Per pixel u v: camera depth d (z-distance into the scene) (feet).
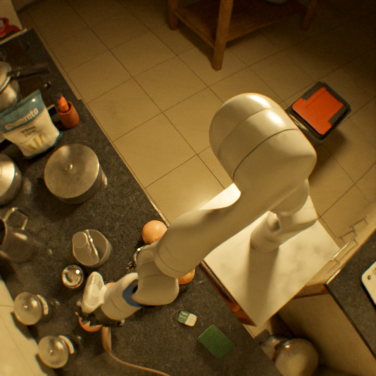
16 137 2.996
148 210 3.365
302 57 7.994
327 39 8.405
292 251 3.183
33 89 3.889
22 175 3.444
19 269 3.066
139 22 8.216
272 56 7.918
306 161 0.950
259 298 3.008
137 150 6.748
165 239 1.477
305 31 8.431
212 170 6.653
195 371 2.809
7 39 3.750
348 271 3.202
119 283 1.916
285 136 0.953
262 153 0.950
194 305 3.046
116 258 3.175
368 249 3.296
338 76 7.846
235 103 1.021
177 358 2.851
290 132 0.967
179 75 7.510
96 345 2.852
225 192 3.378
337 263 3.746
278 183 0.962
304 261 3.149
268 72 7.693
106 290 2.039
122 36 7.984
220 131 1.044
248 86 7.480
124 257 3.183
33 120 2.941
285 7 7.695
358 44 8.493
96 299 1.984
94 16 8.327
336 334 3.596
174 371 2.801
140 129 6.929
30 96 2.818
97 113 7.048
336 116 5.318
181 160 6.705
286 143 0.941
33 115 2.903
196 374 2.798
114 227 3.286
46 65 3.308
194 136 6.918
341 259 3.910
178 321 2.984
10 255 2.788
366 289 3.131
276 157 0.933
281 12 7.583
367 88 7.792
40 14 8.447
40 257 3.129
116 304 1.919
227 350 2.801
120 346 2.865
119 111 7.080
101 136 3.651
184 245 1.374
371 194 6.632
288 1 7.833
